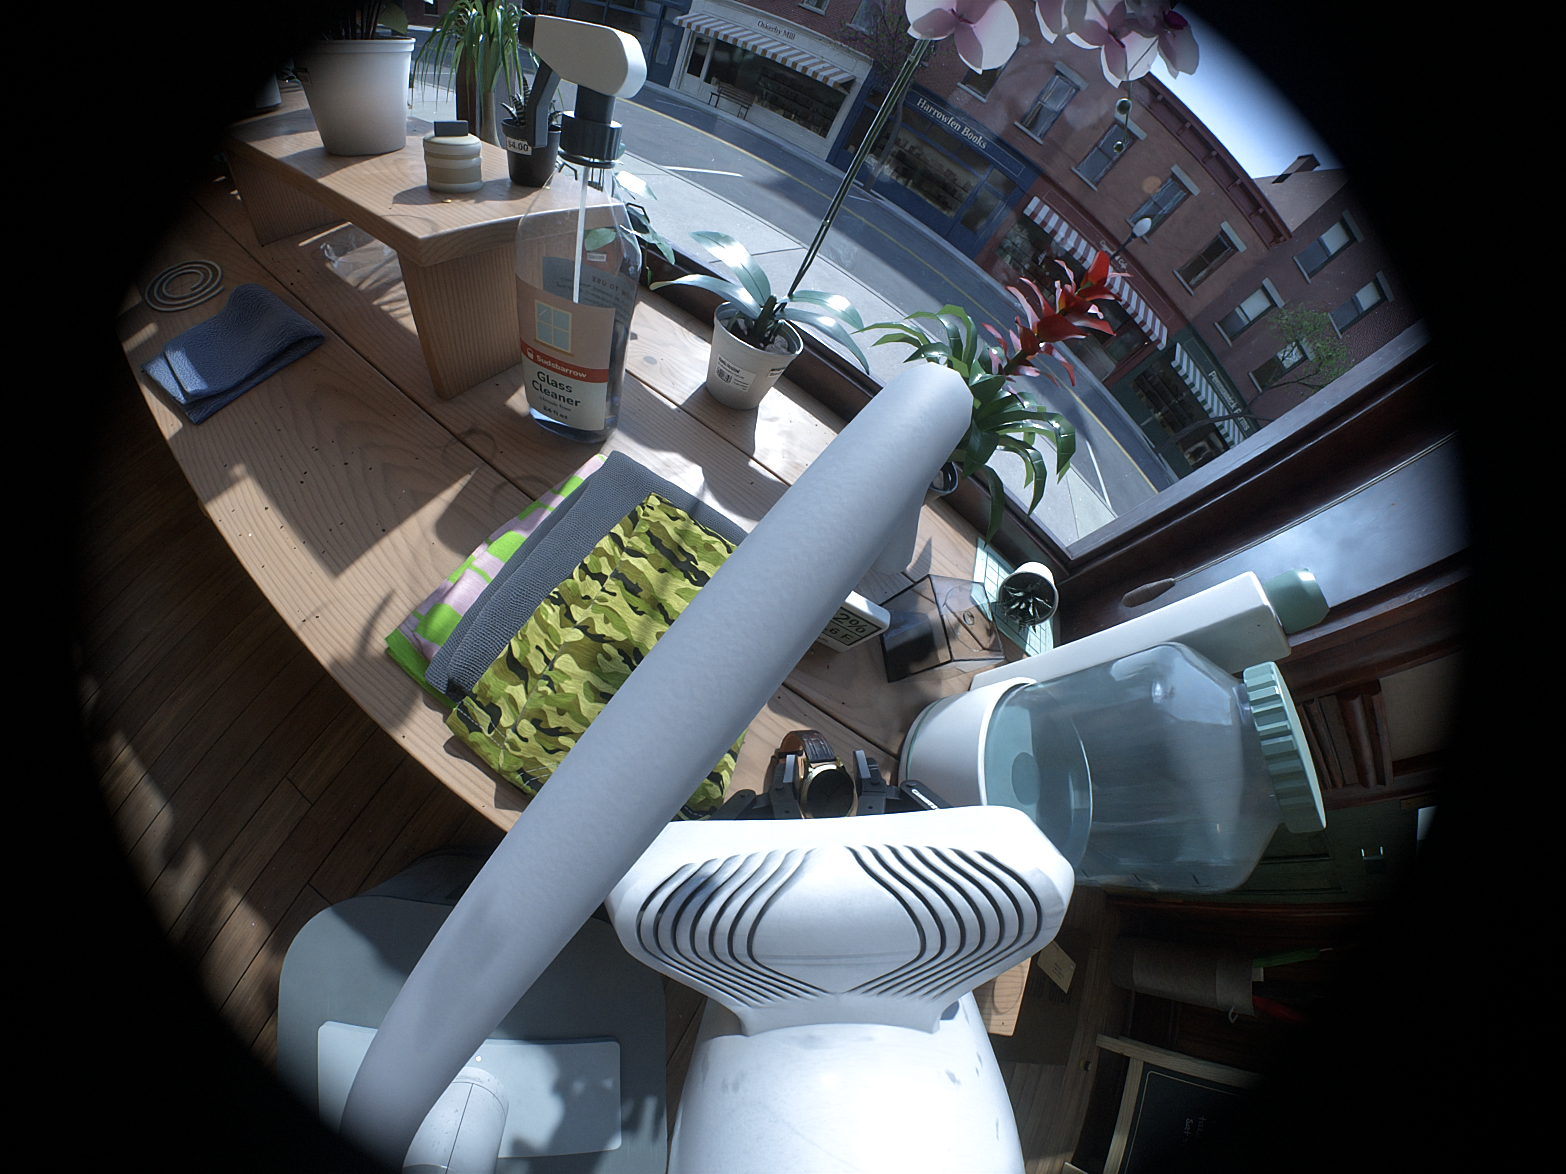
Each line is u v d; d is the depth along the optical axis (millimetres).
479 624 196
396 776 516
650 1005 331
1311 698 224
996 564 499
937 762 254
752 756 259
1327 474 223
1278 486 265
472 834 534
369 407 242
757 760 259
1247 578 165
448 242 161
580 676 203
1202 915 795
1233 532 316
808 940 50
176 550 420
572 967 323
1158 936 932
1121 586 447
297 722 463
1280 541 257
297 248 262
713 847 63
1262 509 289
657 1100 272
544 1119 215
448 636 198
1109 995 830
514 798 188
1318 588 127
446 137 147
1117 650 234
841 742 291
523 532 242
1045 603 398
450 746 185
